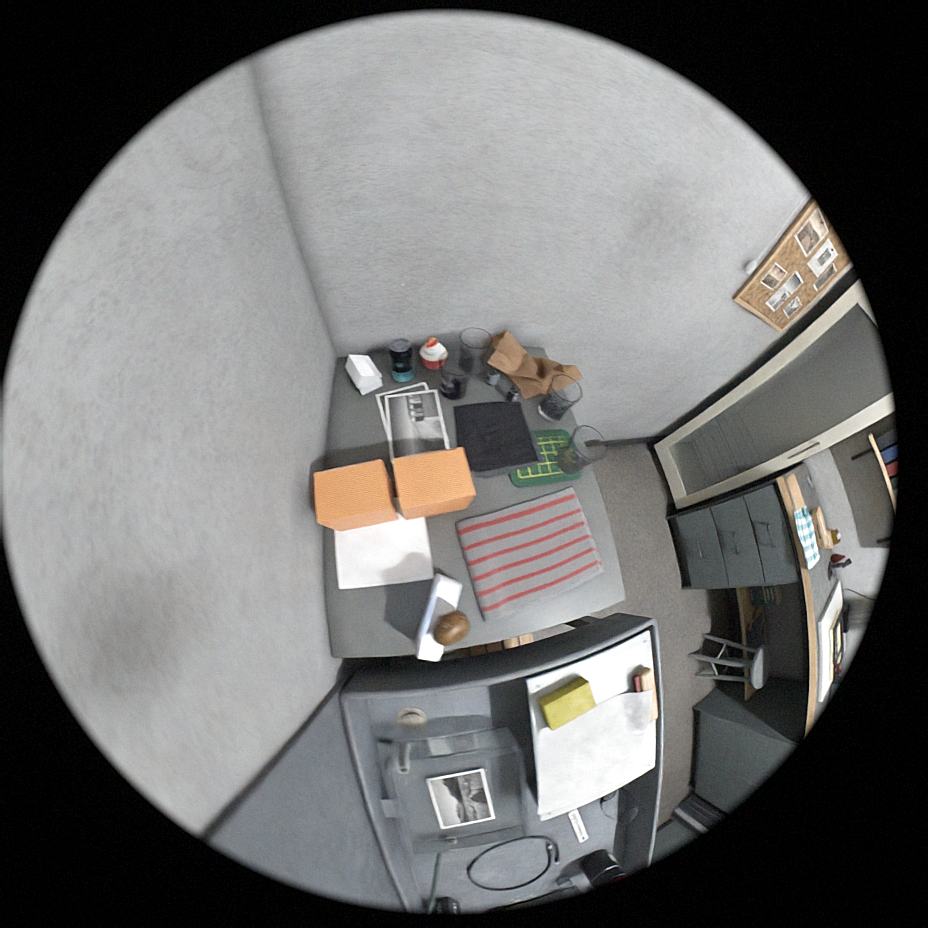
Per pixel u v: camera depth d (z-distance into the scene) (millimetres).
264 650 205
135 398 102
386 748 354
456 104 168
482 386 616
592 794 230
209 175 103
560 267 469
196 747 71
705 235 310
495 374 580
